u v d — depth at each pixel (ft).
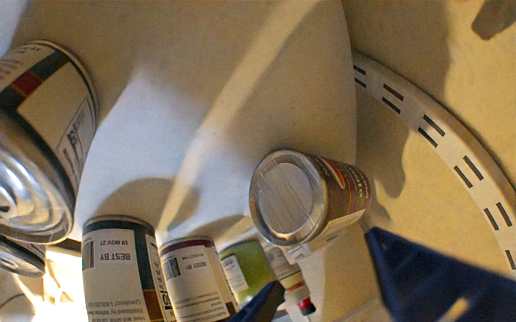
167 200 0.427
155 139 0.293
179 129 0.301
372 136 0.546
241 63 0.259
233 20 0.203
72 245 2.810
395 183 0.553
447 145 0.204
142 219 0.442
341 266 1.748
